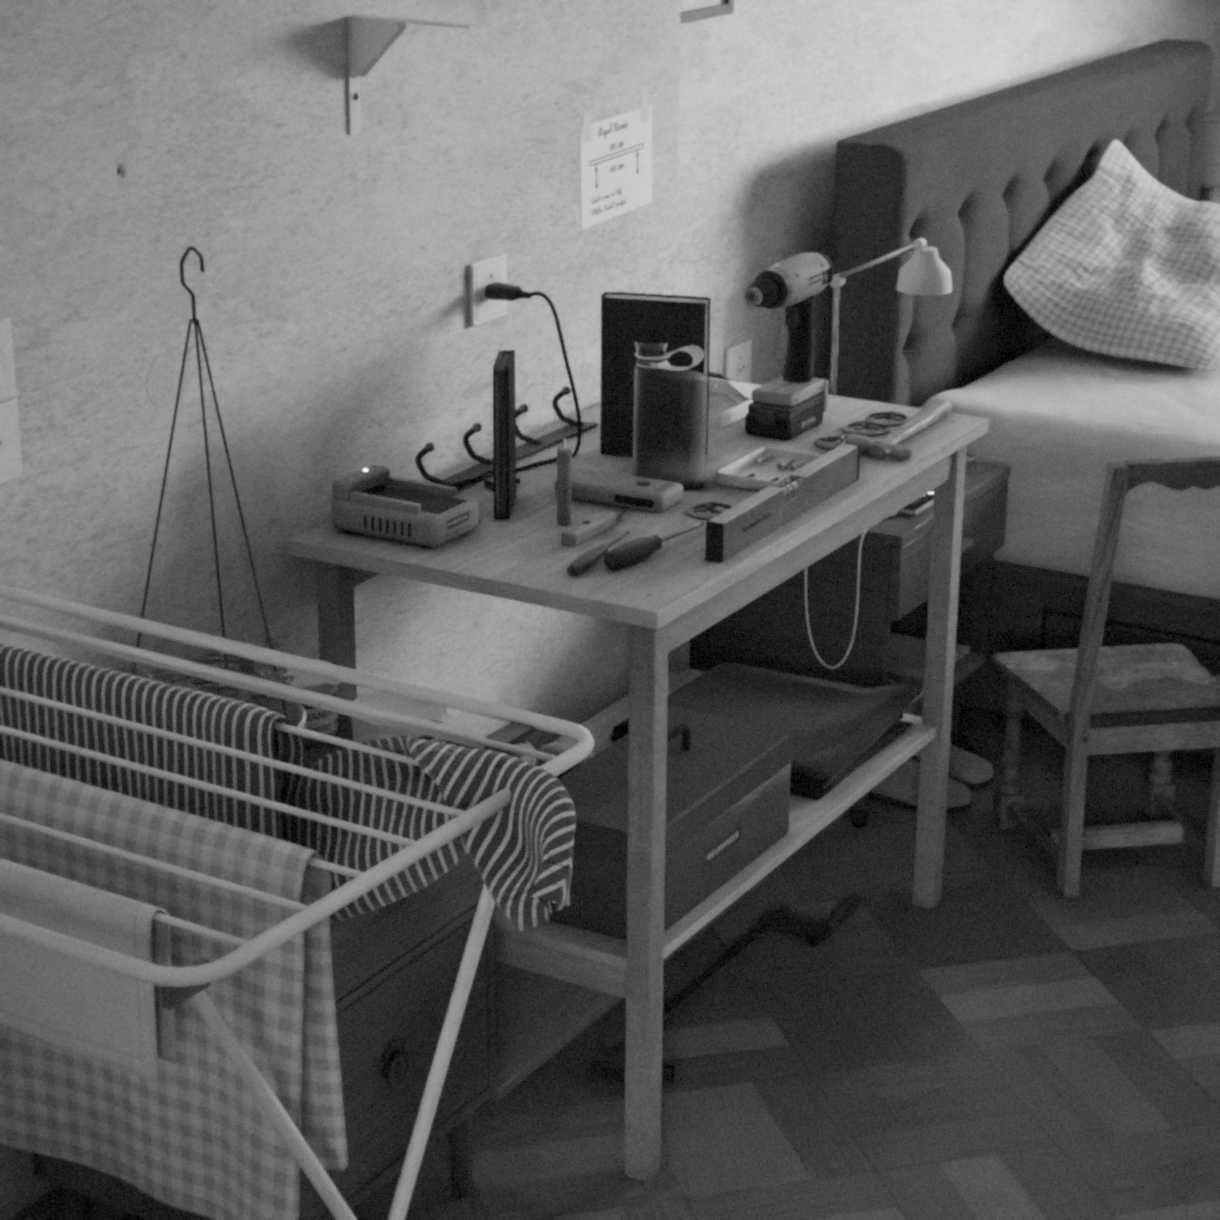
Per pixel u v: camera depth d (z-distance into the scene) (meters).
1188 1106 3.375
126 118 2.789
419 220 3.320
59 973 1.898
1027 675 4.051
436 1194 3.163
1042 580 4.437
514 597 2.992
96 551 2.873
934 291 4.226
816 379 3.654
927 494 4.167
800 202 4.455
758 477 3.399
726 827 3.280
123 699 2.265
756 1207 3.140
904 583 4.032
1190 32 6.187
